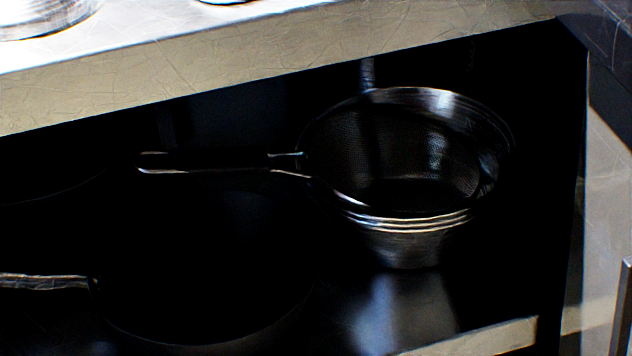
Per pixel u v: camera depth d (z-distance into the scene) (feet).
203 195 3.441
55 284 3.149
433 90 3.552
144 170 3.059
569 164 3.716
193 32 2.303
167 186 3.736
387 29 2.438
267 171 3.173
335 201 3.139
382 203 3.445
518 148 3.278
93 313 3.279
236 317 3.214
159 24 2.326
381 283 3.318
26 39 2.303
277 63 2.403
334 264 3.394
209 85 2.383
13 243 3.422
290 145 3.880
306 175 3.206
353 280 3.334
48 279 3.144
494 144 3.433
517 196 3.600
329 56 2.432
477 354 3.201
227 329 3.178
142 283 3.346
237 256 3.420
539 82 4.108
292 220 3.346
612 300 2.762
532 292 3.253
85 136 3.928
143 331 3.188
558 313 3.208
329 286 3.320
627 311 2.469
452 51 4.304
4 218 3.432
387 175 3.623
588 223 2.803
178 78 2.351
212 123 4.009
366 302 3.259
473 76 4.160
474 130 3.506
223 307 3.249
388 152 3.612
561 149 3.783
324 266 3.389
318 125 3.421
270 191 3.687
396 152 3.547
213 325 3.193
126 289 3.326
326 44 2.413
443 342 3.129
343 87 3.892
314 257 3.220
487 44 4.332
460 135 3.506
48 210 3.455
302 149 3.316
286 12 2.343
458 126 3.543
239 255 3.423
